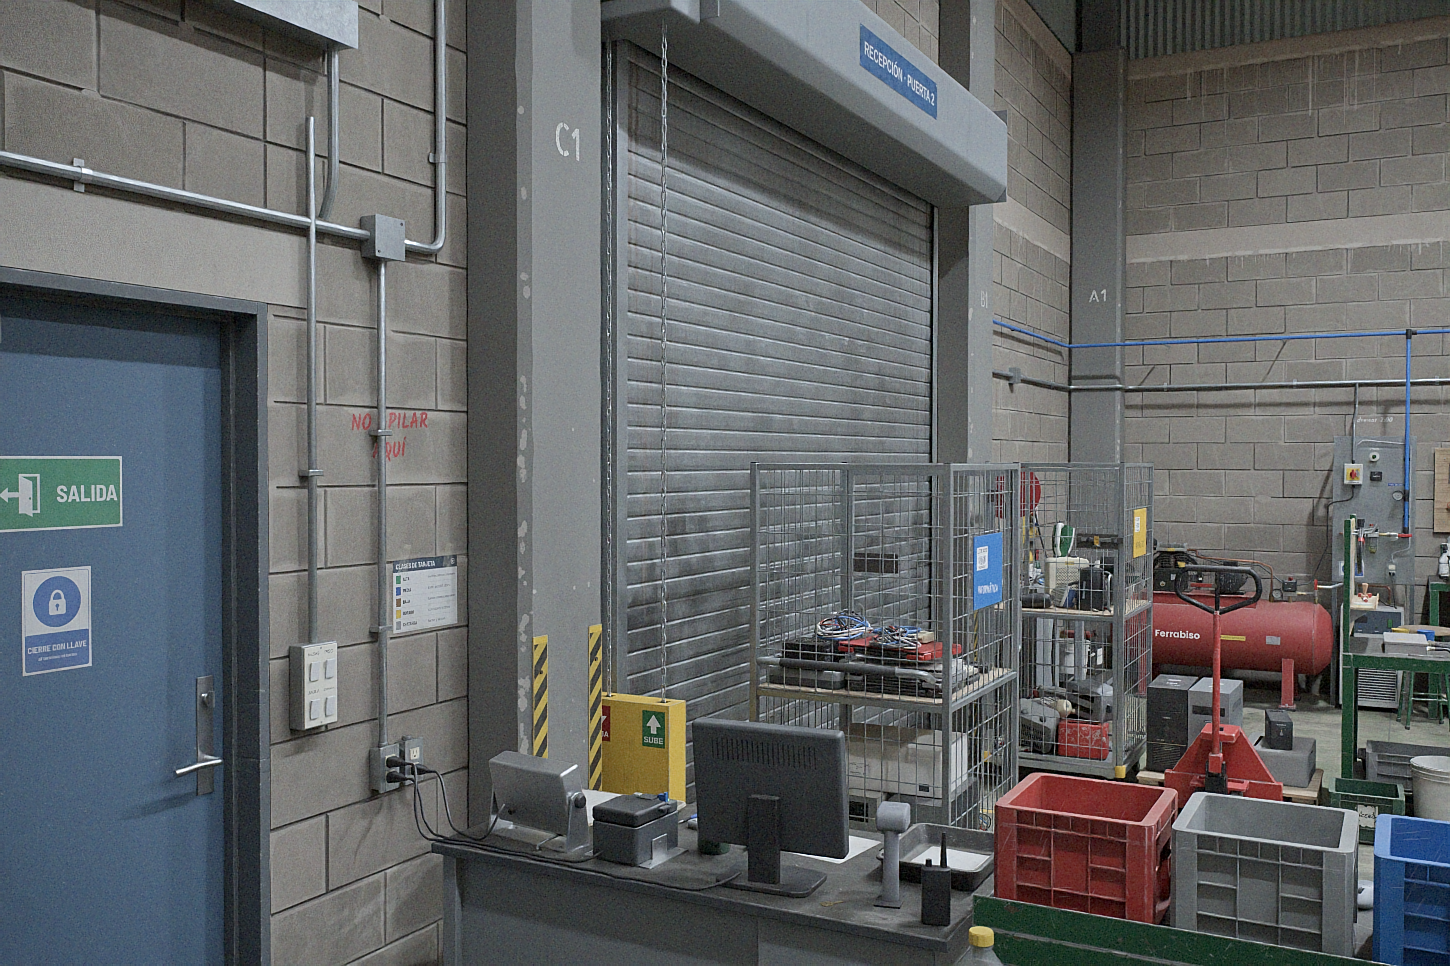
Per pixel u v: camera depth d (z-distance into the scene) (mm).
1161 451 9645
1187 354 9540
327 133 3076
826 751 2676
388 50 3258
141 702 2760
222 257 2804
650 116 4261
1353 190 8989
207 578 2908
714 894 2704
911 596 6551
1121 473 6161
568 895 2926
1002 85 8117
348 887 3173
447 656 3484
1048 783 2691
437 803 3462
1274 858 2231
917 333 6578
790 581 5261
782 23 4236
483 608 3520
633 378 4179
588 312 3694
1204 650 8815
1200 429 9506
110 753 2695
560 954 2940
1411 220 8816
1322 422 9110
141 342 2749
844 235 5720
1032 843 2436
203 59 2759
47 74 2443
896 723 6379
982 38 7030
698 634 4585
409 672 3352
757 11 4074
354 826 3183
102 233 2547
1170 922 2315
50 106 2449
